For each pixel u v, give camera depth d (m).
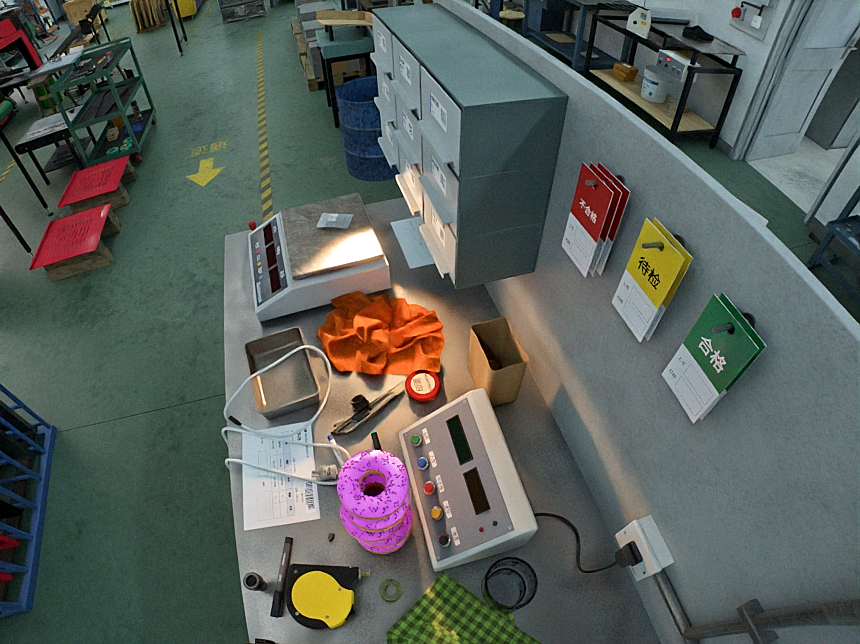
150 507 1.665
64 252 2.480
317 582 0.695
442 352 1.044
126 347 2.206
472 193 0.683
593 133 0.568
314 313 1.129
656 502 0.607
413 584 0.727
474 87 0.611
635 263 0.513
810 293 0.314
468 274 0.817
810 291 0.314
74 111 3.378
